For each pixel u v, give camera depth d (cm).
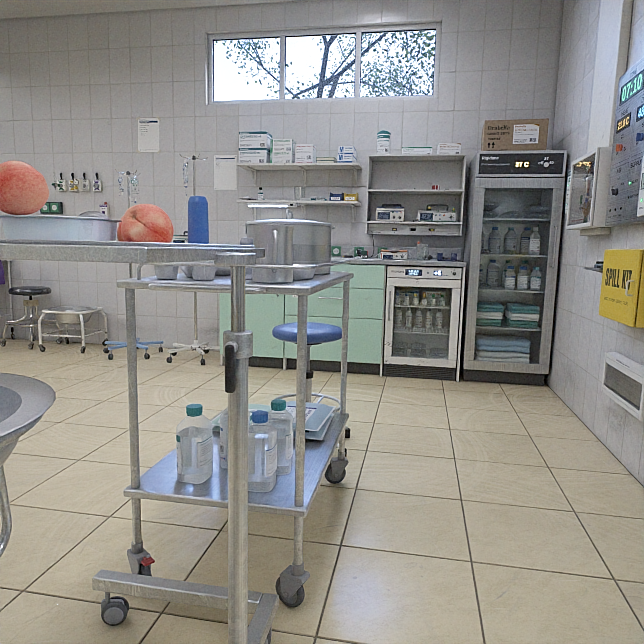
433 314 439.1
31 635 130.1
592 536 182.0
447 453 253.7
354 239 450.6
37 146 492.6
